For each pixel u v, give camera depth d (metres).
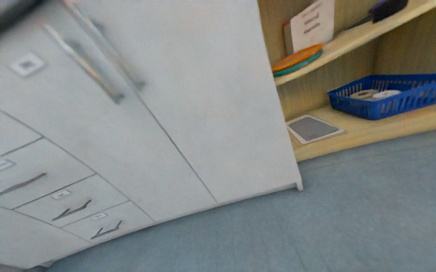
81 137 0.495
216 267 0.518
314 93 0.835
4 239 0.808
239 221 0.606
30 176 0.596
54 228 0.777
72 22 0.341
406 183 0.495
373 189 0.507
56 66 0.389
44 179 0.603
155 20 0.324
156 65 0.367
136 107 0.429
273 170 0.524
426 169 0.511
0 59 0.394
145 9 0.317
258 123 0.432
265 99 0.395
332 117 0.739
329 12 0.602
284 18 0.682
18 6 0.331
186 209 0.676
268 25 0.694
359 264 0.399
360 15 0.680
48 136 0.499
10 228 0.765
